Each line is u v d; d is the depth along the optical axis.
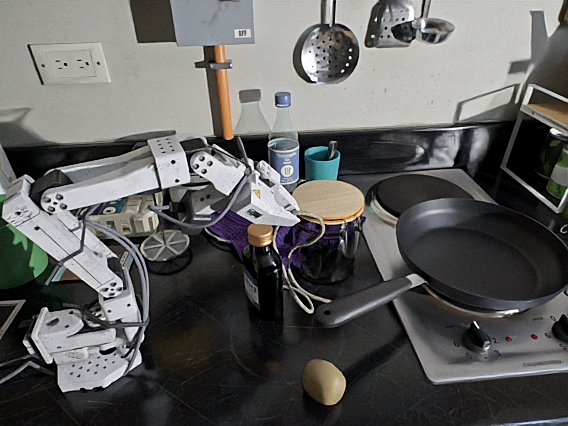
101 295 0.425
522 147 0.873
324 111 0.803
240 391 0.448
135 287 0.592
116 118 0.770
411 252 0.611
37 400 0.444
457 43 0.750
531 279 0.558
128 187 0.362
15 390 0.454
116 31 0.683
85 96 0.741
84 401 0.442
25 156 0.775
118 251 0.652
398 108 0.814
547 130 0.854
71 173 0.374
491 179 0.849
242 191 0.424
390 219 0.715
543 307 0.542
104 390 0.452
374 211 0.741
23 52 0.688
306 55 0.722
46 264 0.634
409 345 0.497
